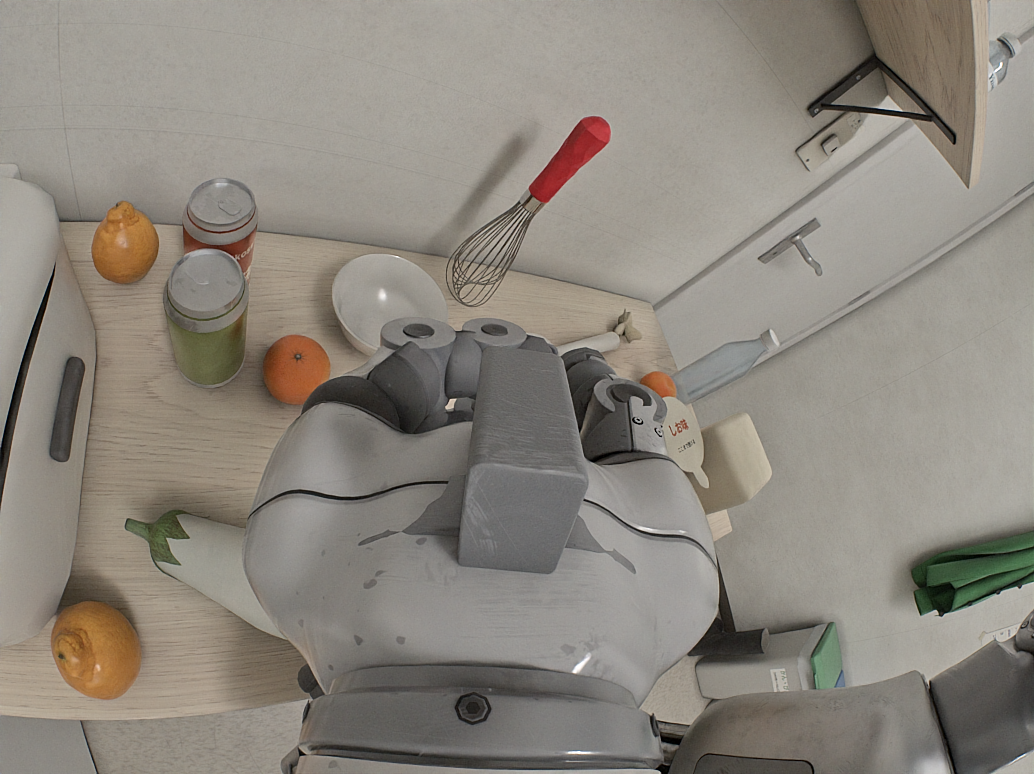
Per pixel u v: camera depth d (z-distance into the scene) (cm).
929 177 53.1
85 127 19.5
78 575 18.5
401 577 5.5
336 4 21.3
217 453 29.6
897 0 16.0
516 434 5.2
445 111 34.1
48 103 15.3
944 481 92.9
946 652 79.2
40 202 12.1
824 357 132.7
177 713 18.6
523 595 5.5
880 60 28.8
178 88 21.8
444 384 12.7
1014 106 30.6
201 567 21.5
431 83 30.8
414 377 10.8
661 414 13.3
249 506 29.6
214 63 21.6
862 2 21.5
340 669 5.2
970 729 14.0
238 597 21.7
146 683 18.3
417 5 23.5
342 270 37.0
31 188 11.6
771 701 30.6
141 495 24.3
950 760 13.6
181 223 34.5
